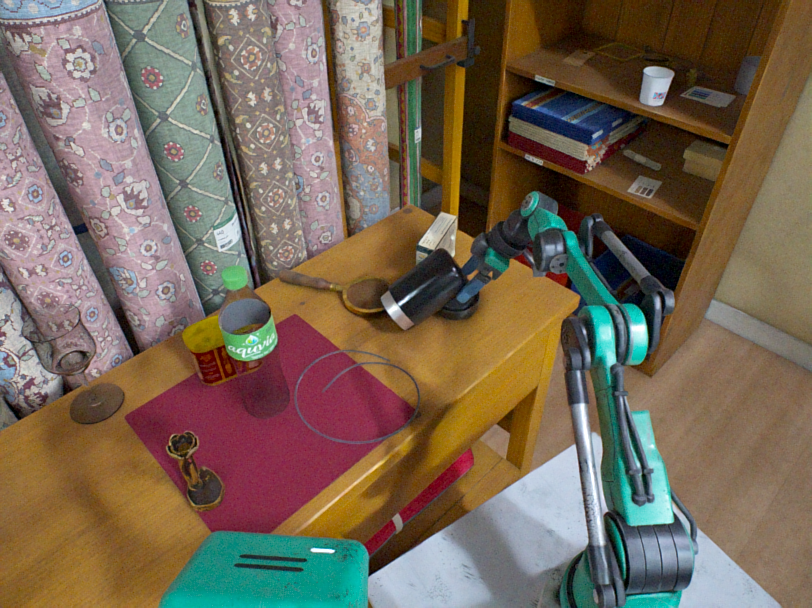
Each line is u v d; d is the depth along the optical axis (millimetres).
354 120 1118
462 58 1801
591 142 1756
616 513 538
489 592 711
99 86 756
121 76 789
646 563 505
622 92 1660
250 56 883
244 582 280
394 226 1207
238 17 846
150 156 889
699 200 1717
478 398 966
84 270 876
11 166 728
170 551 710
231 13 841
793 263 1955
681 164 1872
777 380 2048
